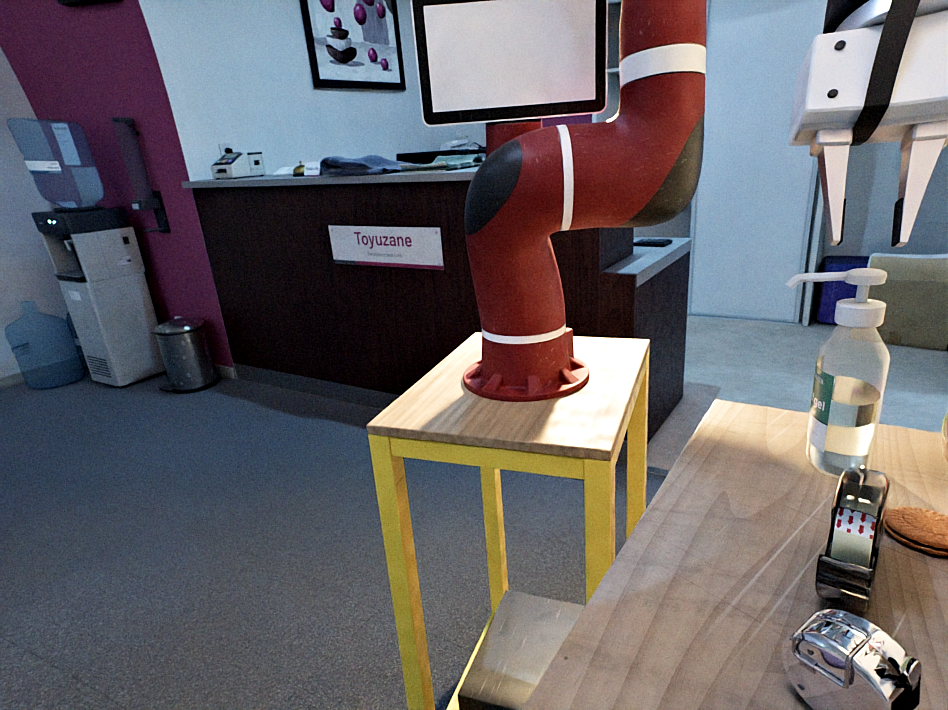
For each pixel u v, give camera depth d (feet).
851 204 12.399
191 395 11.093
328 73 12.592
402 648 3.401
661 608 1.322
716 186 12.297
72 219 10.609
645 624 1.283
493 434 2.735
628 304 7.018
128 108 10.650
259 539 6.817
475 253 2.913
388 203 8.373
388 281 8.853
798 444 1.930
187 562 6.535
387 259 8.704
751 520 1.586
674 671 1.171
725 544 1.504
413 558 3.248
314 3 12.109
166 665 5.266
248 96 11.193
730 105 11.707
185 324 10.934
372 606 5.699
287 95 11.887
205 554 6.639
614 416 2.820
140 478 8.337
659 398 8.392
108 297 11.210
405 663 3.436
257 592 6.004
